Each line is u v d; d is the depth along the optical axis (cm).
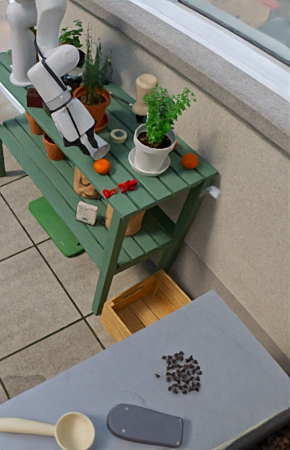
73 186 174.7
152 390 79.8
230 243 136.0
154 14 133.8
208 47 119.4
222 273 146.4
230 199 127.7
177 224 151.2
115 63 153.5
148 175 125.8
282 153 102.4
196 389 78.3
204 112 122.6
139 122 141.3
